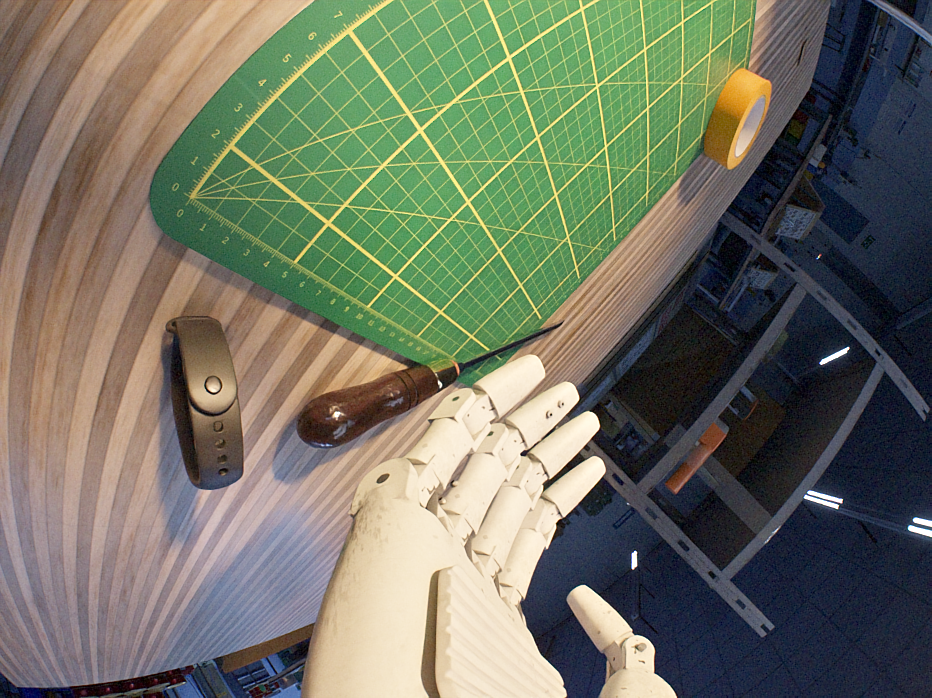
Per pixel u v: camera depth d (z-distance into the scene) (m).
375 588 0.054
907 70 1.426
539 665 0.072
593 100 0.176
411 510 0.075
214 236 0.101
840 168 3.521
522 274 0.256
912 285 3.536
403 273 0.179
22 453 0.070
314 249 0.135
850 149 3.247
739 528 0.706
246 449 0.183
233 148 0.087
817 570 2.635
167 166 0.075
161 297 0.101
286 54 0.078
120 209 0.073
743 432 0.858
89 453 0.102
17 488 0.069
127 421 0.113
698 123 0.279
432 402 0.304
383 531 0.068
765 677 1.942
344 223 0.137
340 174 0.121
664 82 0.203
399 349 0.219
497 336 0.295
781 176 4.605
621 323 0.568
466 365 0.265
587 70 0.157
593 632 0.107
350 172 0.123
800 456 0.681
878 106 2.282
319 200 0.122
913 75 1.415
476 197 0.176
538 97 0.153
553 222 0.237
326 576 0.463
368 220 0.144
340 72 0.093
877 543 1.972
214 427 0.119
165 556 0.180
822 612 2.022
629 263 0.405
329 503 0.302
